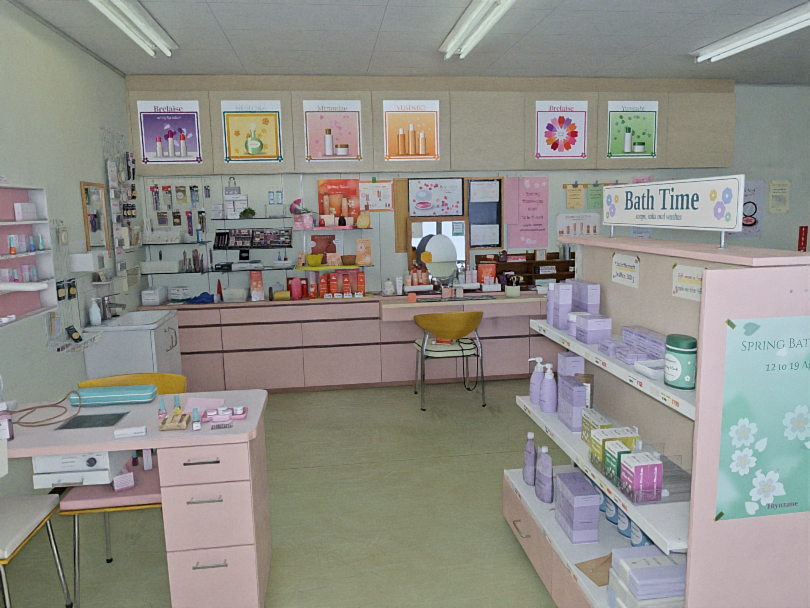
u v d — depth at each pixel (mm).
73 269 3411
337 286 5085
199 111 4581
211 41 3691
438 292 4897
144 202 4804
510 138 4932
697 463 1429
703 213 1734
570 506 2095
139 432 1940
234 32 3518
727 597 1498
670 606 1615
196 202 4840
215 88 4600
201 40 3664
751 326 1394
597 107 4991
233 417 2069
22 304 2841
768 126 5436
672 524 1561
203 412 2110
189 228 4820
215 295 4663
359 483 3215
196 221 4879
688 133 5131
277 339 4763
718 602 1496
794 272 1390
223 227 4914
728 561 1482
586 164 5050
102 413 2175
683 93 5074
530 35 3722
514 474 2646
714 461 1435
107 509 2131
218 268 4735
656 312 2004
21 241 2819
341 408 4440
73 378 3391
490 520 2803
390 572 2418
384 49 3976
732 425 1426
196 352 4736
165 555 2571
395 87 4779
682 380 1562
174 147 4600
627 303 2198
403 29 3540
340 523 2807
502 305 4745
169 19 3251
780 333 1407
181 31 3471
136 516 2910
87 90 3767
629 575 1643
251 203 4916
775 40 3938
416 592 2287
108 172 3986
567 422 2236
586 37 3791
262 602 2143
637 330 2010
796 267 1388
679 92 5068
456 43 3629
